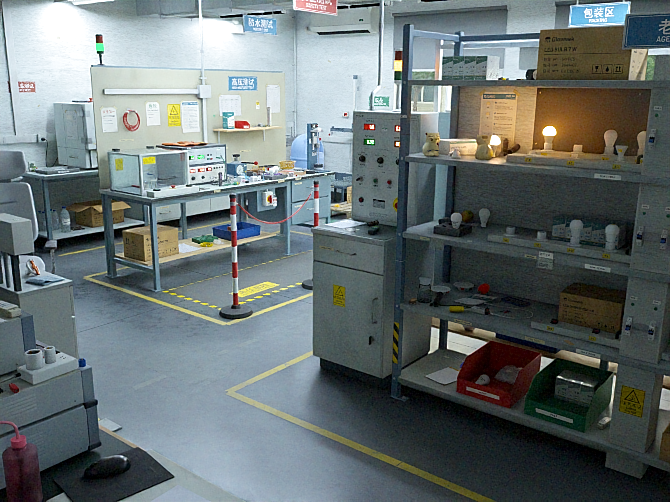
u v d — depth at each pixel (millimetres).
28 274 3265
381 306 3663
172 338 4564
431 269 4025
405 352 3939
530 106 3485
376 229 3739
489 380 3566
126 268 6282
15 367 1665
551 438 3311
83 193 7779
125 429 3356
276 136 7421
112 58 7792
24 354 1678
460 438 3303
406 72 3290
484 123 3663
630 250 3141
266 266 6382
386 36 9118
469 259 3883
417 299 3579
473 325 3322
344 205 8919
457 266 3942
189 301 5345
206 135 6602
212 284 5789
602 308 3179
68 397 1674
